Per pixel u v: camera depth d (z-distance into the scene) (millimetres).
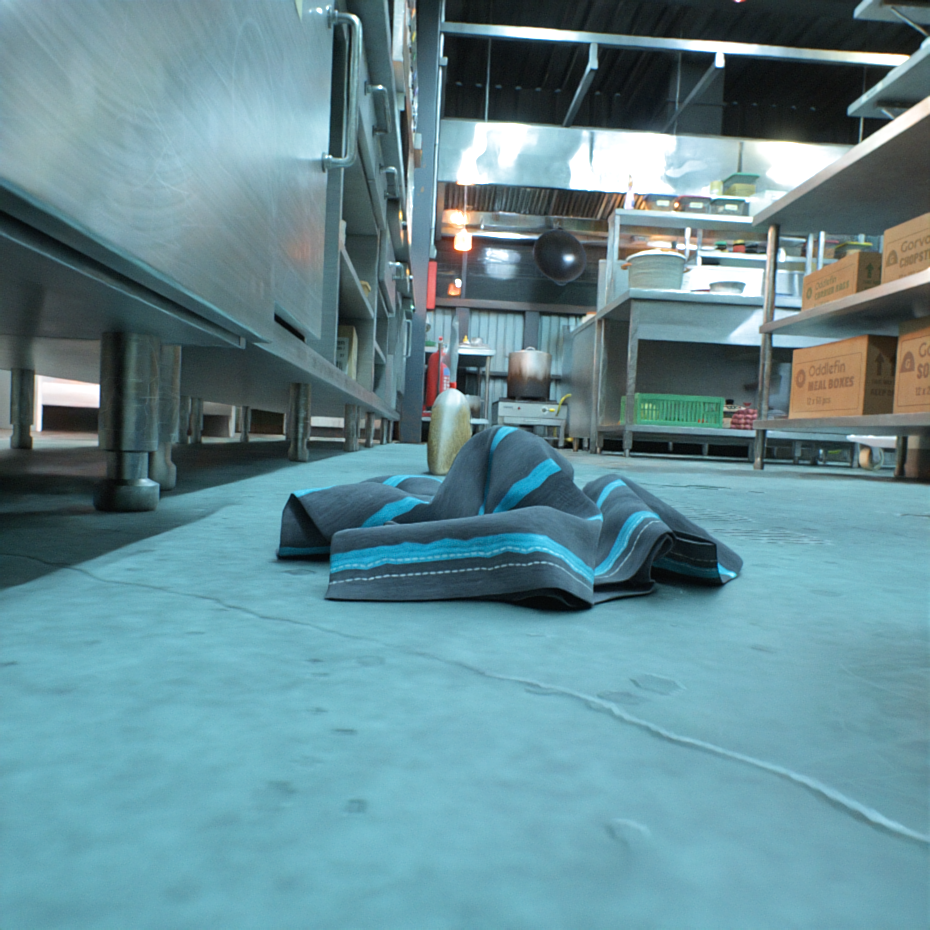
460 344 6233
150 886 98
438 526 280
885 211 2332
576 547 288
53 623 220
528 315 7343
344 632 226
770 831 119
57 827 110
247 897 96
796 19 5931
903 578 378
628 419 3774
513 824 118
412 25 3313
